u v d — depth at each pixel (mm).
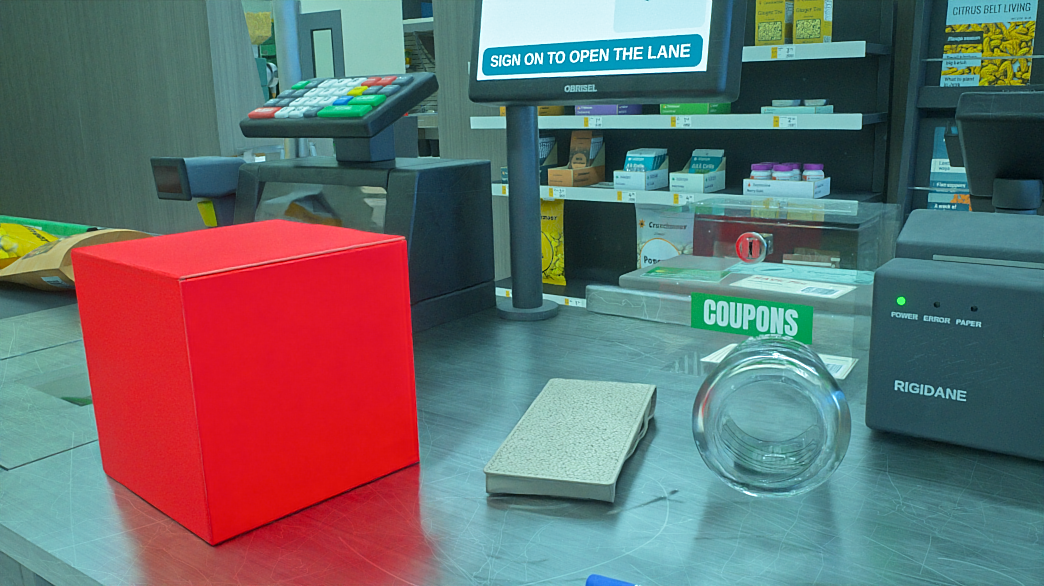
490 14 872
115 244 557
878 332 585
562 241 2886
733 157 2594
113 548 481
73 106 4868
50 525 509
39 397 738
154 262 489
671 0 757
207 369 464
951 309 554
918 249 611
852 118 2120
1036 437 539
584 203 2935
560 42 825
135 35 4374
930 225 624
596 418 597
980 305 544
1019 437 545
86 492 552
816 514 496
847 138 2389
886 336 582
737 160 2589
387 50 10122
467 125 3231
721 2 731
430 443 616
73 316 1018
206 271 458
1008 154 742
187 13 4087
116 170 4728
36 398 735
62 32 4786
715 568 444
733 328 699
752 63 2503
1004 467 546
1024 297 528
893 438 598
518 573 445
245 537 490
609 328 897
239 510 490
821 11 2142
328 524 502
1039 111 691
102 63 4605
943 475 538
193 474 479
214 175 1052
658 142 2729
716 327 708
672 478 548
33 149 5246
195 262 485
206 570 456
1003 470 542
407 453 576
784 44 2218
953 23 2162
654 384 724
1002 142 731
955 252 597
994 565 436
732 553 458
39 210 5353
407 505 523
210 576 450
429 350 840
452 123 3271
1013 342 537
